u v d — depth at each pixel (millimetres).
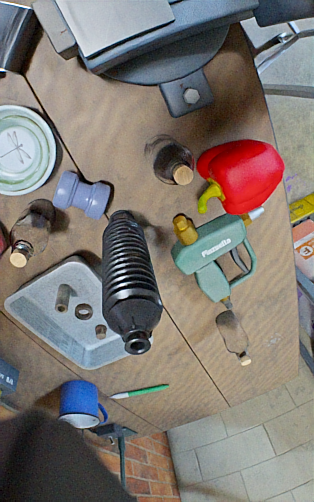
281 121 1161
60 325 396
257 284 427
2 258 321
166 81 232
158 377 532
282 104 1114
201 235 326
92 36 139
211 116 273
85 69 226
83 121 255
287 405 1186
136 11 134
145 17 137
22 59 201
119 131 267
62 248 330
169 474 1061
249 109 274
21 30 166
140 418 646
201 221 344
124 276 199
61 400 461
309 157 1289
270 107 1117
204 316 446
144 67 218
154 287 200
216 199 330
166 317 430
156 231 340
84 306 374
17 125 235
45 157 255
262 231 370
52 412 567
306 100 1114
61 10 125
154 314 185
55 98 236
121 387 534
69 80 229
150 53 209
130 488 731
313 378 1229
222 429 1236
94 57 155
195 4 137
